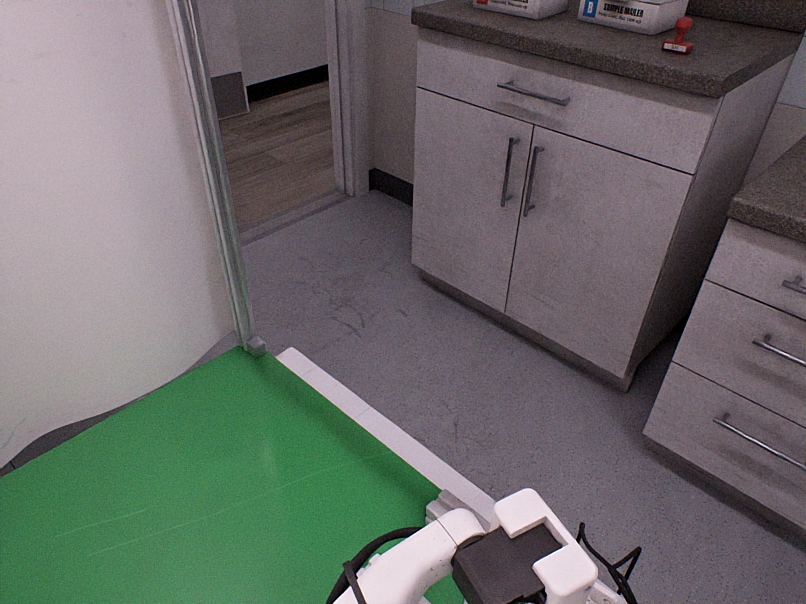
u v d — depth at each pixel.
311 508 0.601
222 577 0.544
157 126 0.602
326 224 2.460
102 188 0.574
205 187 0.649
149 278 0.655
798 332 1.108
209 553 0.562
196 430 0.678
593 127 1.365
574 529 1.383
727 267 1.147
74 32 0.503
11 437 0.637
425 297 2.075
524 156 1.533
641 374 1.788
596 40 1.316
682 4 1.379
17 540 0.571
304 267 2.211
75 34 0.504
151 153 0.606
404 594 0.264
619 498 1.450
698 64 1.181
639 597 1.262
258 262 2.233
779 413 1.204
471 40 1.493
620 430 1.617
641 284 1.456
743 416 1.263
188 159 0.649
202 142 0.608
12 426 0.635
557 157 1.466
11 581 0.541
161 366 0.719
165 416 0.694
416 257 2.025
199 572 0.548
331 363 1.808
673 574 1.303
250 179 2.774
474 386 1.739
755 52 1.249
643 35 1.352
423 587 0.277
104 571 0.548
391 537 0.317
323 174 2.825
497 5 1.511
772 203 1.046
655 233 1.372
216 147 0.618
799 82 1.427
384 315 1.994
